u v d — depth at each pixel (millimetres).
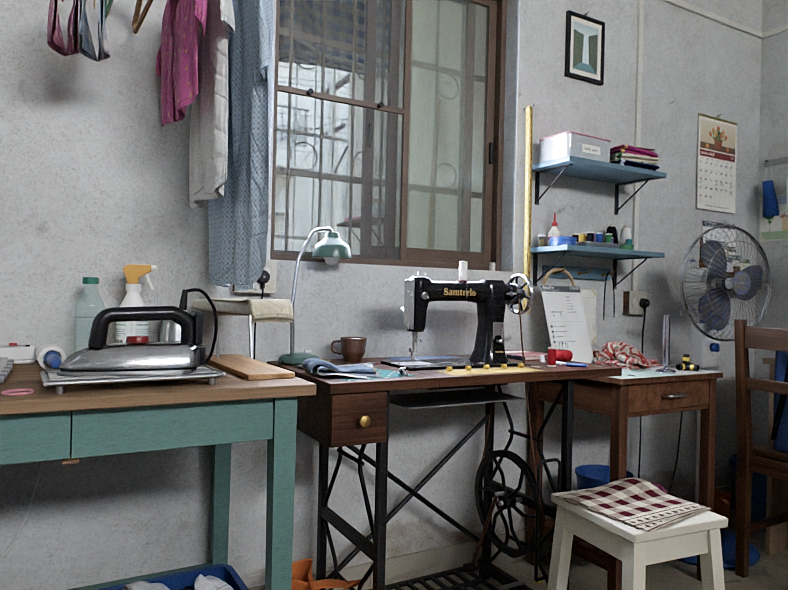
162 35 1488
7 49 1433
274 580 1169
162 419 1072
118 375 1073
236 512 1710
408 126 2016
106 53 1368
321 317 1827
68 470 1506
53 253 1484
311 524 1820
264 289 1705
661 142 2566
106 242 1541
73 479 1511
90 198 1522
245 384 1151
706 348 2324
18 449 966
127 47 1559
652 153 2279
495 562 2151
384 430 1392
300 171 1996
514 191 2190
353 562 1889
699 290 2332
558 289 2212
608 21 2404
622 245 2227
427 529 2020
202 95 1383
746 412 2106
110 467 1552
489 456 1929
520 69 2190
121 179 1556
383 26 1974
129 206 1566
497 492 1841
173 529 1628
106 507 1548
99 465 1539
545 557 2243
